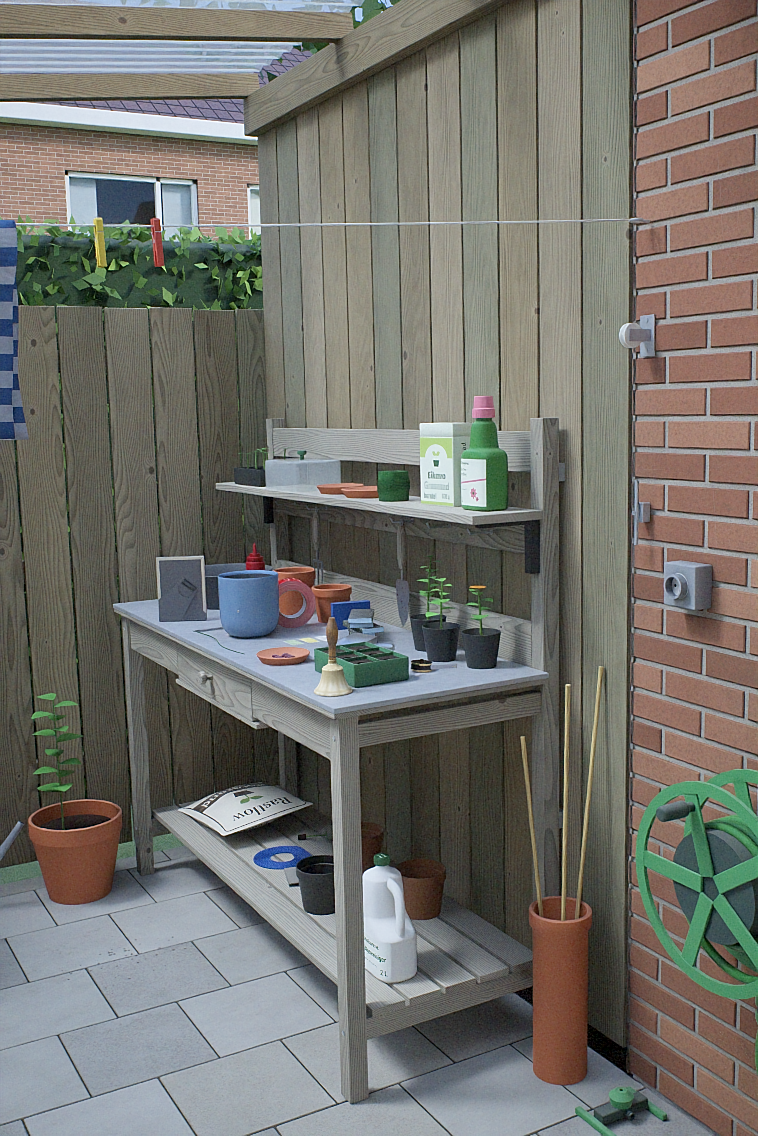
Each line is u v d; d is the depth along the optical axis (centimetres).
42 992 296.9
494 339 274.0
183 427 379.0
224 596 300.3
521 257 261.9
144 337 369.2
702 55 209.4
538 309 258.9
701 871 204.3
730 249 208.1
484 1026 275.8
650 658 236.8
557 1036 249.5
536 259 257.3
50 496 360.3
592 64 235.3
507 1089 250.1
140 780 366.0
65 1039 274.2
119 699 378.8
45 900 353.1
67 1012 286.7
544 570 255.1
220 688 294.0
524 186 258.6
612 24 229.0
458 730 304.0
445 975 260.3
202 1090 252.3
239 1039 272.7
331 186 337.8
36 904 350.6
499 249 270.0
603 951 258.8
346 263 334.7
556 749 262.6
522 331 264.2
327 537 361.0
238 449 389.4
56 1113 245.0
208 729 395.6
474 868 303.3
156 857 385.5
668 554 229.3
